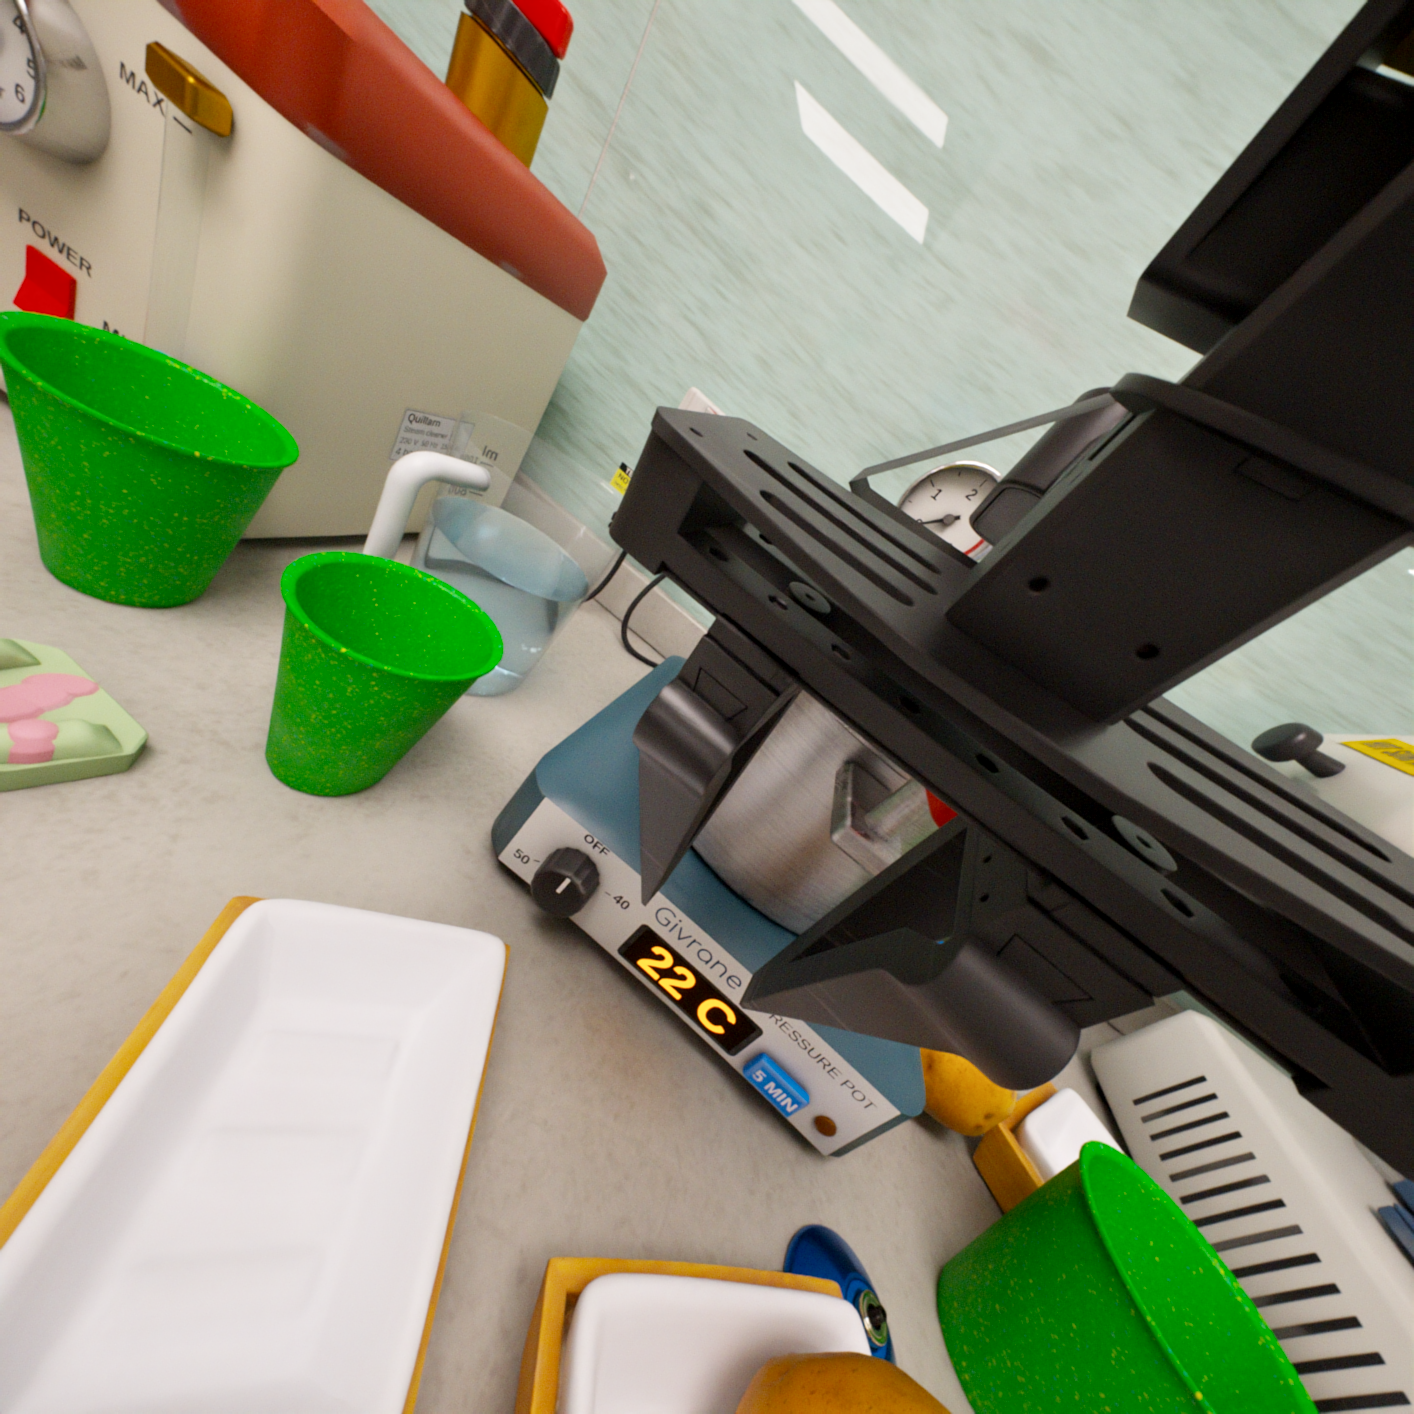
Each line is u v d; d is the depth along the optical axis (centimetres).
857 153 47.2
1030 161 44.9
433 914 27.8
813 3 45.8
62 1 27.6
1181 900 9.2
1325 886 8.3
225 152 27.9
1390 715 49.8
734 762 14.7
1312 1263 37.5
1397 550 7.1
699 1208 26.3
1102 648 8.4
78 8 27.8
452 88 38.6
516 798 29.6
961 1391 28.5
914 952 10.8
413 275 34.4
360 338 34.2
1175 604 7.9
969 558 14.2
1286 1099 46.6
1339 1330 35.6
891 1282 29.5
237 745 28.8
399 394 38.6
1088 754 7.6
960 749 9.5
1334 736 46.5
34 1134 18.4
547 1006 27.9
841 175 47.8
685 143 50.1
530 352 45.9
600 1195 24.4
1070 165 44.5
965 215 46.5
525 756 38.8
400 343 36.3
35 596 29.3
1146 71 42.6
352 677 23.5
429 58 53.8
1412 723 49.7
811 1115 29.2
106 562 29.3
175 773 26.5
